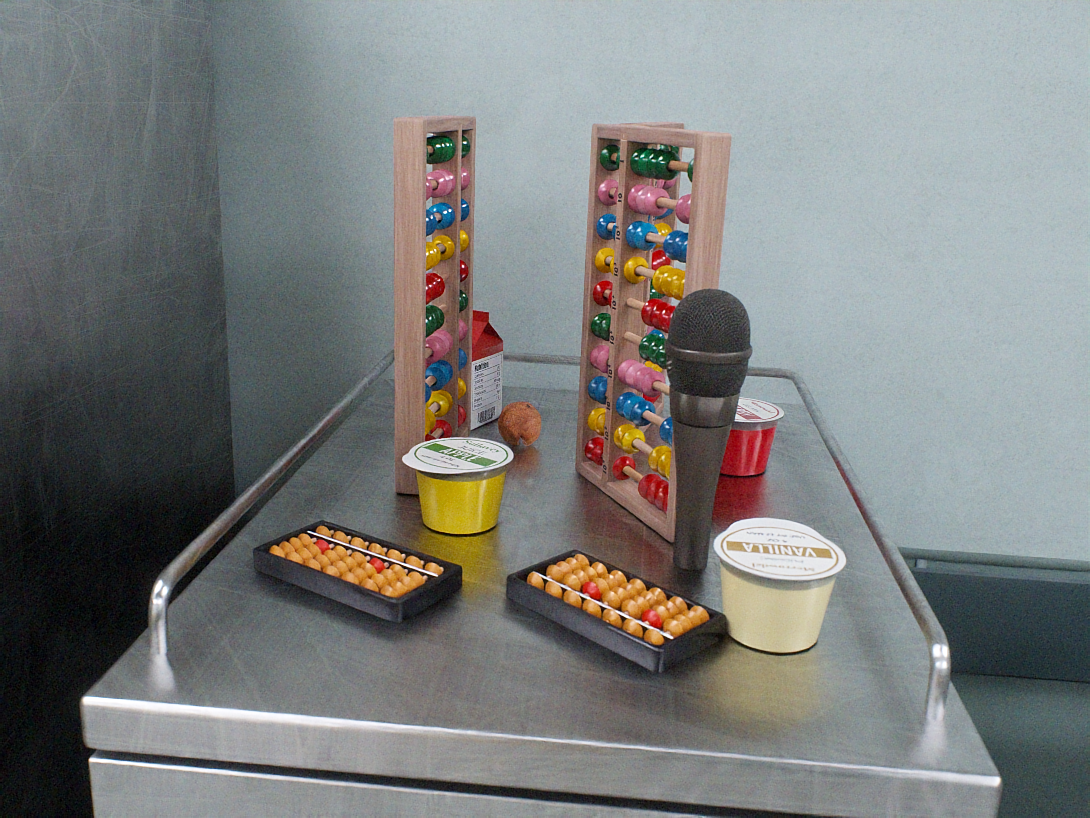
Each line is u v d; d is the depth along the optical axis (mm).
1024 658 1219
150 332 976
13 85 741
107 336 896
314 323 1204
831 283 1136
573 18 1084
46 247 796
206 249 1090
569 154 1123
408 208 718
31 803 824
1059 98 1062
